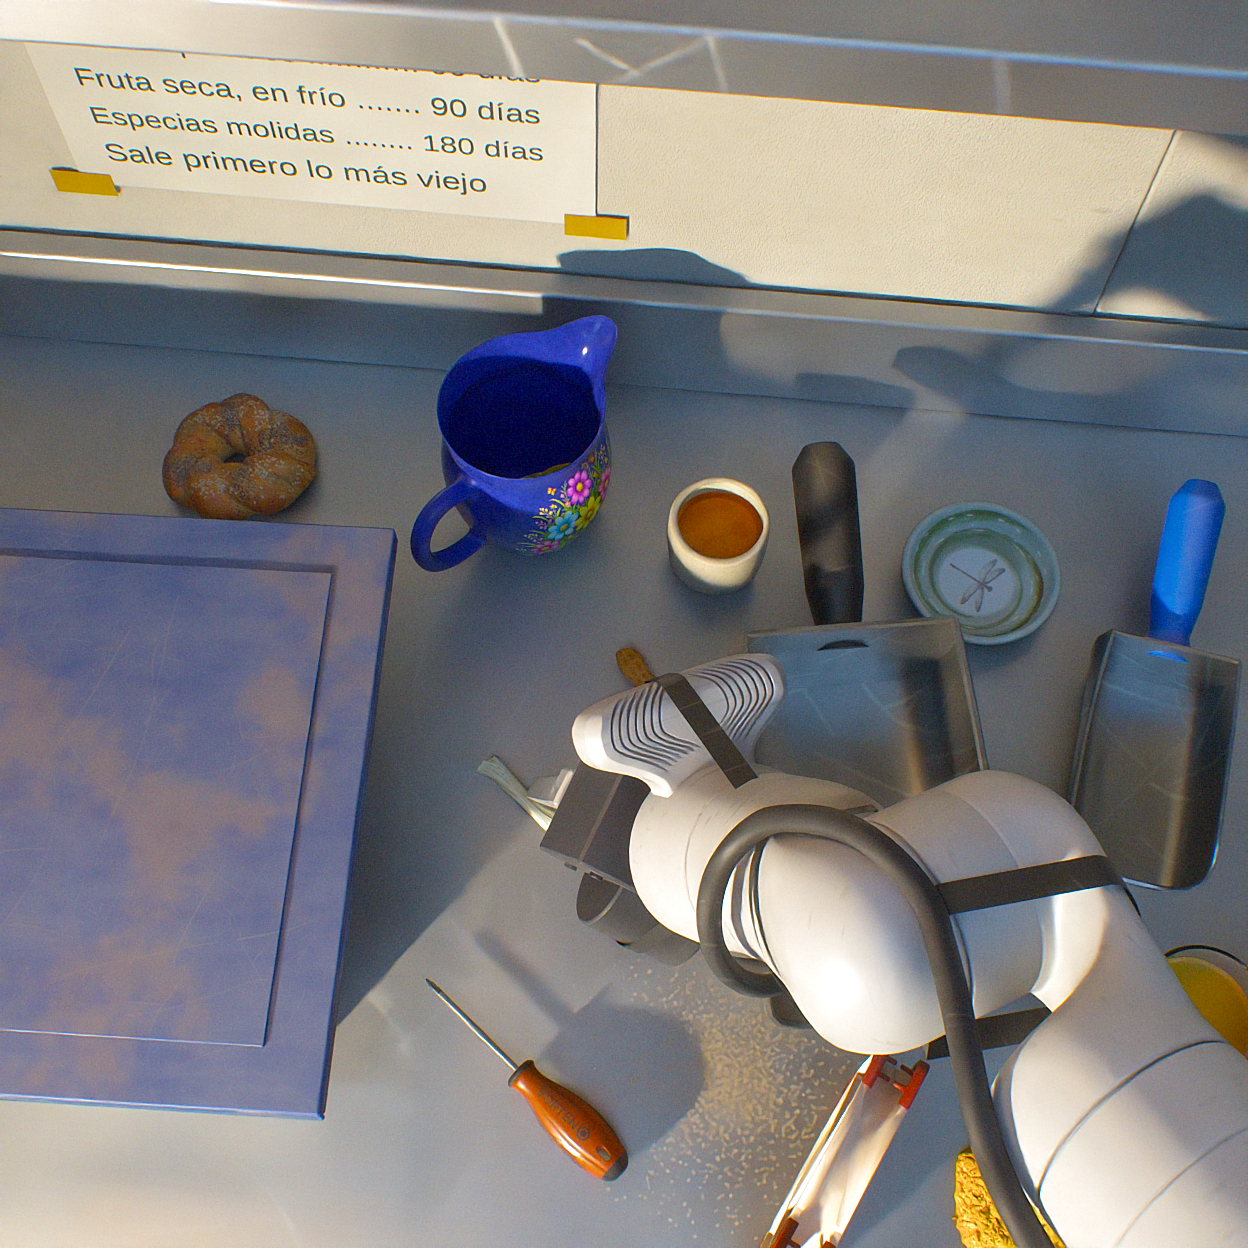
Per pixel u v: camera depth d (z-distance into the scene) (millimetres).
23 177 922
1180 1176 386
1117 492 997
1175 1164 388
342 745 803
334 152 875
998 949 462
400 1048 855
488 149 862
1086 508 992
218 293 973
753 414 1018
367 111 843
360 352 1018
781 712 933
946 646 902
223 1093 733
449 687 940
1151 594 924
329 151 875
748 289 948
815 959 461
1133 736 930
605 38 441
